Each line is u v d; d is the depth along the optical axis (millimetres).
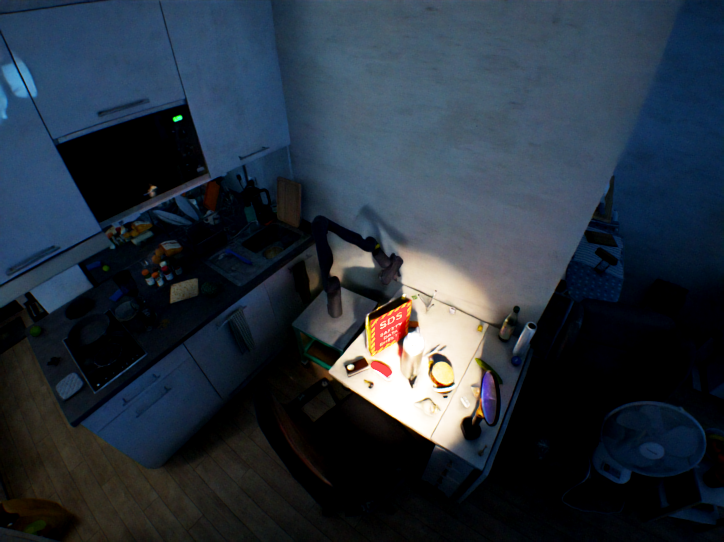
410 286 2196
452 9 1161
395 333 1753
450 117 1409
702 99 1838
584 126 1125
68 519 1542
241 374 2178
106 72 1126
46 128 1040
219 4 1381
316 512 1730
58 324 1643
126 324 1671
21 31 855
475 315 1987
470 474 1524
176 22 1265
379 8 1312
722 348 1957
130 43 1155
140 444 1618
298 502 1768
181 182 1574
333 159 1966
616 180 2435
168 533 1584
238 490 1802
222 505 1730
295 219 2372
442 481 1637
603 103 1049
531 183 1358
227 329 1914
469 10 1131
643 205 2405
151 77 1275
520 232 1513
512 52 1130
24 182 1024
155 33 1215
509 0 1041
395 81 1462
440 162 1561
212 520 1663
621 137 1071
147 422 1617
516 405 2058
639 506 1671
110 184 1296
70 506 1612
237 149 1786
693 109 1898
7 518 1343
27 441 1874
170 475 1835
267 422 1068
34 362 2378
